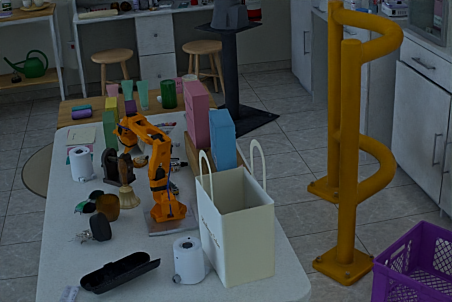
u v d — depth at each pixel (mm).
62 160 2217
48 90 5009
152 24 4481
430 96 2986
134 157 2210
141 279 1556
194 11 4957
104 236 1679
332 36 2980
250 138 4079
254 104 4628
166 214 1765
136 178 2063
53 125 4469
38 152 4041
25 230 3166
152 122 2496
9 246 3030
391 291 2355
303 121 4291
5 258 2933
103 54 4501
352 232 2640
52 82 4623
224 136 1812
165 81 2646
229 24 3986
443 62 2840
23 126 4486
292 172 3617
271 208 1452
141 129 1770
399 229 3002
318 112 4426
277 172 3627
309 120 4302
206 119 2003
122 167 1848
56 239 1741
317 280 2680
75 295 1495
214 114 1888
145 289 1518
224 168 1857
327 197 3286
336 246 2855
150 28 4491
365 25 2794
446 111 2846
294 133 4116
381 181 2687
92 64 5006
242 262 1490
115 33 4898
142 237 1735
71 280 1560
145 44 4534
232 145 1829
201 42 4635
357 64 2304
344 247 2670
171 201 1751
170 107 2640
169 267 1599
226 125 1807
